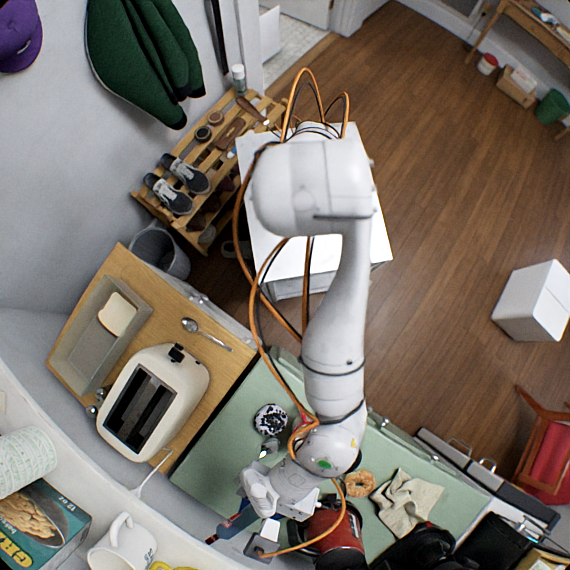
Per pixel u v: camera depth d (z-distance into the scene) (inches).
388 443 33.43
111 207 49.34
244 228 71.35
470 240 72.10
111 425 26.54
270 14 61.66
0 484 10.12
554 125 77.75
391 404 67.57
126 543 13.06
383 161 73.83
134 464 31.87
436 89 77.10
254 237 38.02
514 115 77.25
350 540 25.29
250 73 55.79
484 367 68.71
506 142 75.84
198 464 32.80
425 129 75.28
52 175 33.34
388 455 33.26
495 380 68.36
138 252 59.72
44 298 45.41
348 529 27.14
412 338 69.27
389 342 69.11
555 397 67.86
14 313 38.21
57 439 16.04
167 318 34.61
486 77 78.67
